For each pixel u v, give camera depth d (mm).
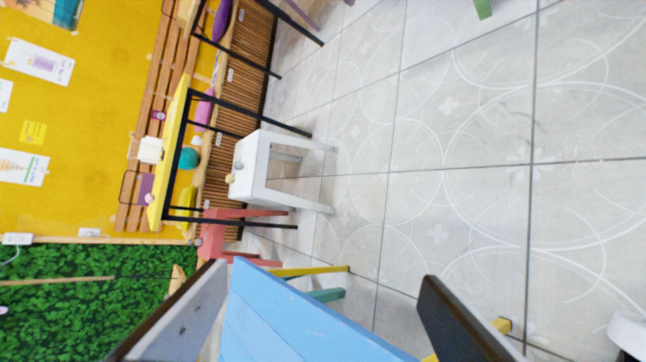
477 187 735
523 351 593
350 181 1178
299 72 1821
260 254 1813
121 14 1930
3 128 1560
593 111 569
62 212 1725
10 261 1567
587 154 564
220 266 101
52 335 1684
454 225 768
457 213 767
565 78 618
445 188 810
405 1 1096
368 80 1201
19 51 1601
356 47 1323
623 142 525
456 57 860
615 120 539
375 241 999
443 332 88
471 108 789
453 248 759
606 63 565
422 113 929
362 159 1140
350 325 389
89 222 1812
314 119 1537
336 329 402
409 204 906
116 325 1898
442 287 97
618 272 500
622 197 513
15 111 1591
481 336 71
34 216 1642
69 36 1747
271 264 1490
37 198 1651
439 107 878
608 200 527
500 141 707
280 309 545
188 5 1533
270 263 1487
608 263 513
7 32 1570
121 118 1929
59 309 1705
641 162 501
